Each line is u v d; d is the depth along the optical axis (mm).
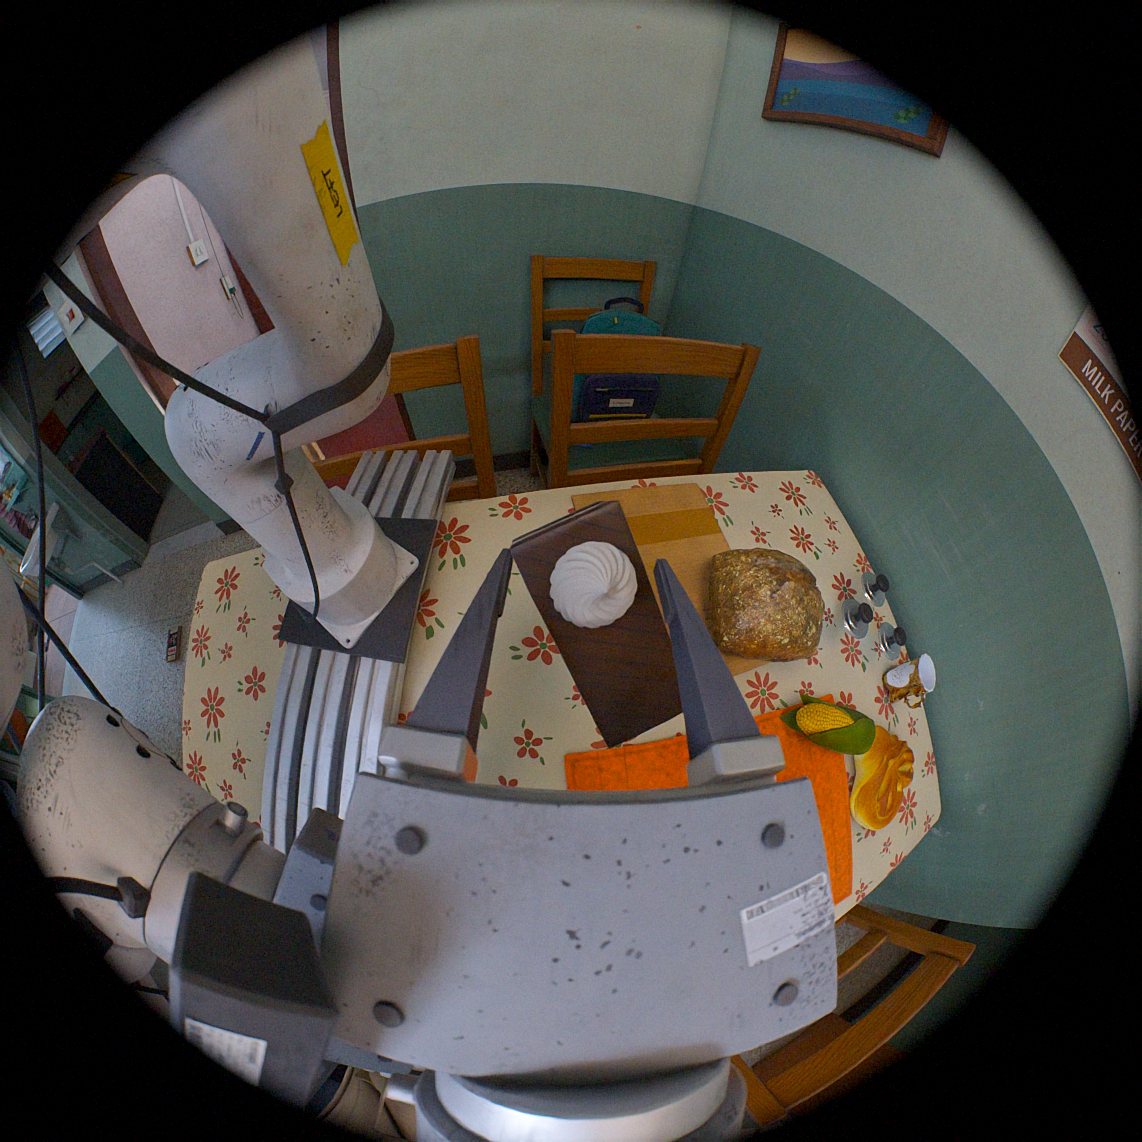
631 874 51
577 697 359
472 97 240
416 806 58
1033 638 150
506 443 1374
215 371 106
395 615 341
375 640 327
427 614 392
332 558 268
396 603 347
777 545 471
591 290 841
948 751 281
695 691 101
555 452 585
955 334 185
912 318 246
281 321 82
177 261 401
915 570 381
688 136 362
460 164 417
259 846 66
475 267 708
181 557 1194
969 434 229
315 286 77
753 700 362
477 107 271
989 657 230
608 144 408
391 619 339
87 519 658
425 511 412
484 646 108
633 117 324
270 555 282
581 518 144
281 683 298
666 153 424
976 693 246
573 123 346
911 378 299
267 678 333
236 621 361
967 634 276
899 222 156
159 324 474
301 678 304
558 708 353
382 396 174
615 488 497
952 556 303
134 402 498
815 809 56
